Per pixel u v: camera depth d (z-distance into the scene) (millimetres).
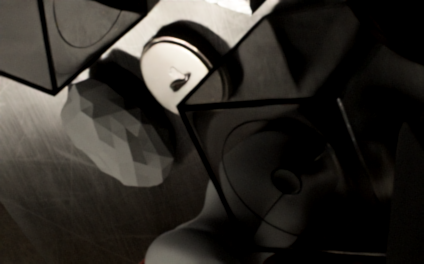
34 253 2859
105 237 583
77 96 459
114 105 454
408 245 71
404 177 72
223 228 385
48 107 527
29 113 542
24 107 541
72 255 622
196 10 412
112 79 478
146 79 444
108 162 465
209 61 415
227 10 402
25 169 586
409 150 70
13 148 578
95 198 560
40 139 553
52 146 551
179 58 421
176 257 372
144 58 435
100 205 562
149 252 386
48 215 606
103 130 455
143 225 549
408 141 71
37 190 594
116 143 456
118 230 568
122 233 568
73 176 559
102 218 570
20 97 537
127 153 455
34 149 564
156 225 541
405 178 72
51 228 615
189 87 430
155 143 459
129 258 582
